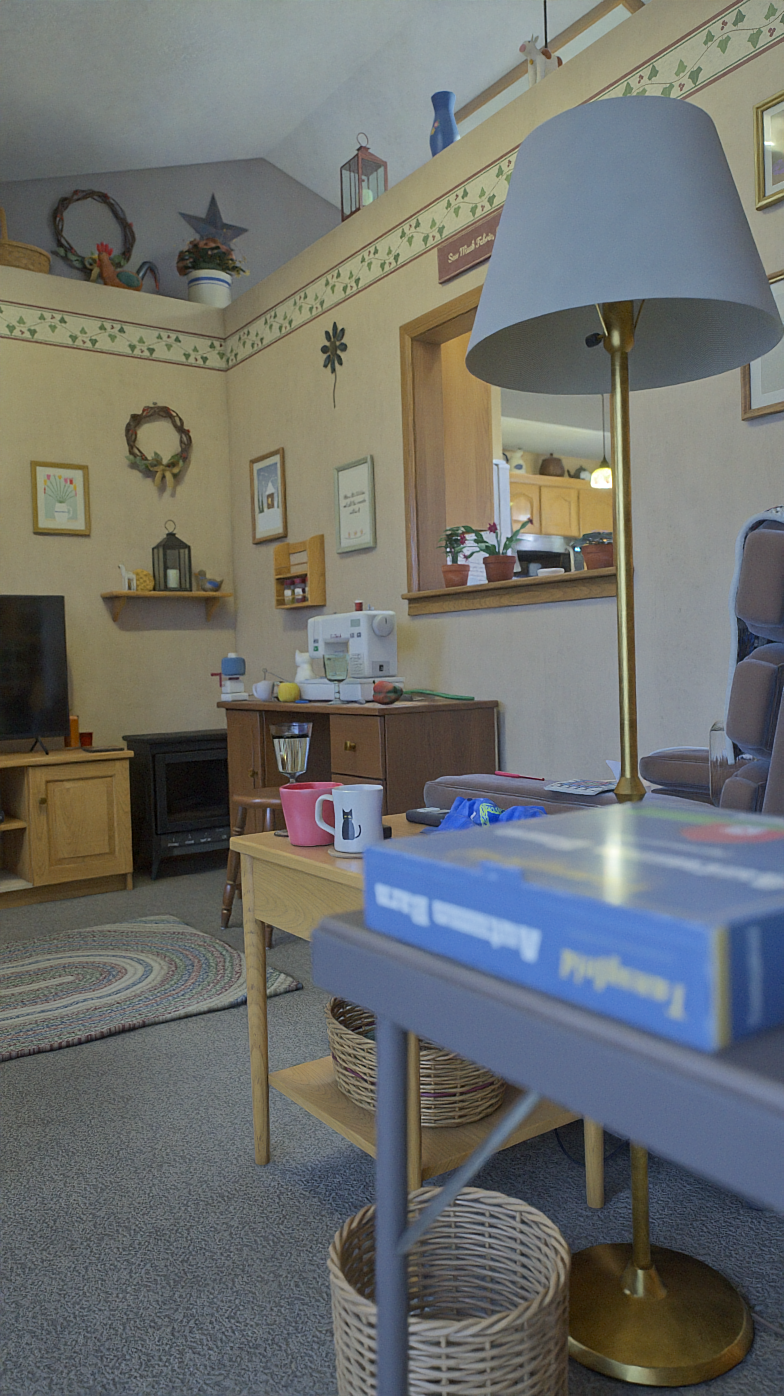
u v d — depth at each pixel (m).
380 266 3.642
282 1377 1.237
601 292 1.110
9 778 3.959
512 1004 0.483
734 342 1.367
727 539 2.470
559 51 4.267
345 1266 1.072
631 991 0.433
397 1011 0.559
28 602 3.951
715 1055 0.396
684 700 2.599
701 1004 0.403
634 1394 1.191
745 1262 1.441
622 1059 0.422
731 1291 1.340
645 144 1.148
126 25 3.674
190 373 4.618
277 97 4.760
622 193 1.134
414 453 3.511
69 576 4.307
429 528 3.544
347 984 0.602
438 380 3.563
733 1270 1.423
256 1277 1.442
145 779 4.146
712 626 2.517
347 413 3.866
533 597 3.030
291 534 4.268
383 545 3.703
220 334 4.702
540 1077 0.464
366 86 4.816
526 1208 1.114
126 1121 1.953
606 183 1.142
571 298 1.123
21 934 3.379
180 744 4.182
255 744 3.580
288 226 5.606
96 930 3.339
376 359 3.689
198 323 4.639
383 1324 0.628
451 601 3.362
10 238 4.754
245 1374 1.245
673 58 2.542
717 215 1.148
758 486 2.392
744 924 0.410
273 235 5.552
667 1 2.550
